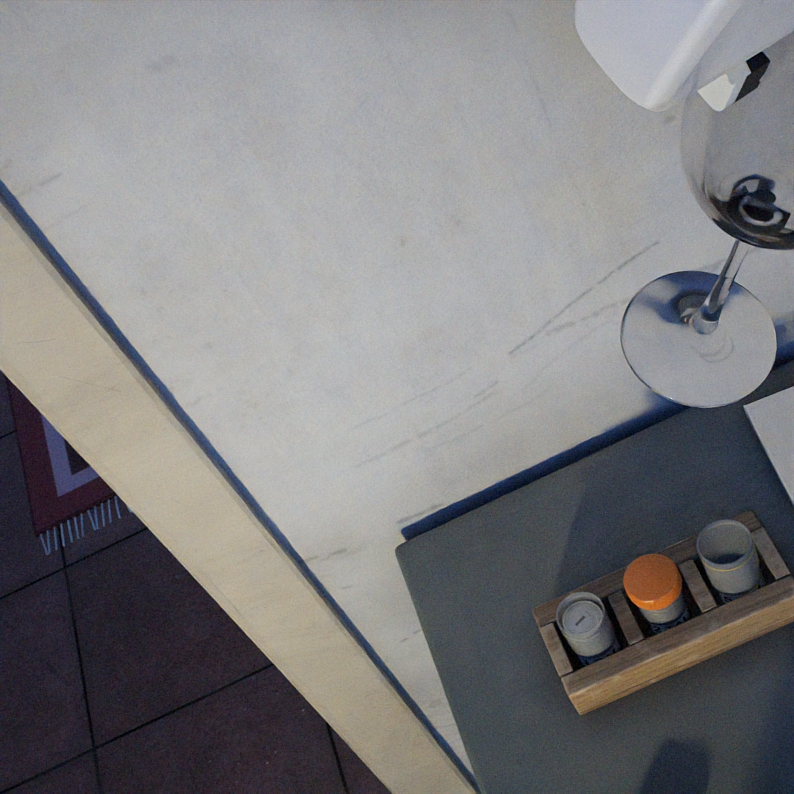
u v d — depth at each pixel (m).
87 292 0.795
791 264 0.934
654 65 0.386
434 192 0.810
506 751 0.893
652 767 0.854
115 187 0.751
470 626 0.952
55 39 0.683
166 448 0.883
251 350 0.859
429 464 0.981
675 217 0.876
